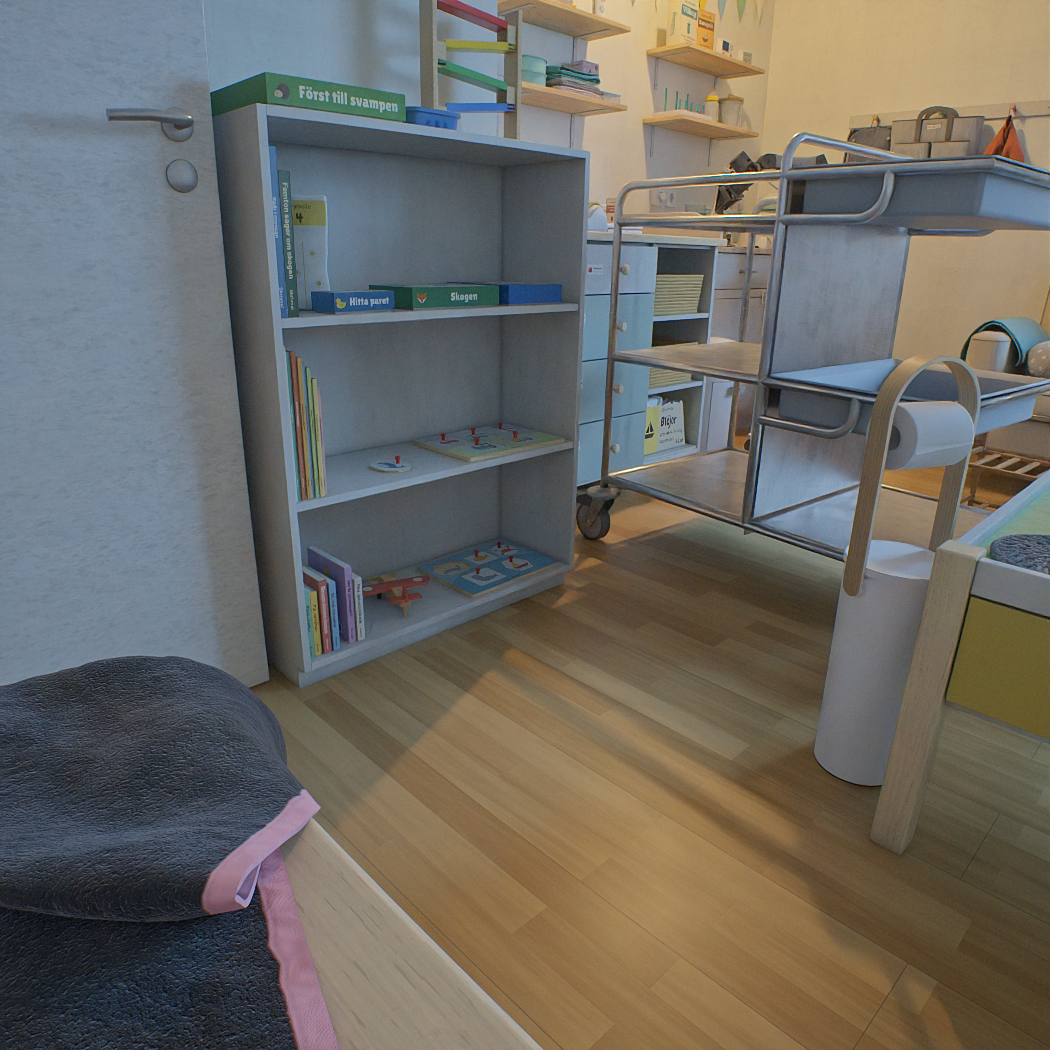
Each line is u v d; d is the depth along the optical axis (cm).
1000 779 125.0
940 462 108.3
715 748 133.5
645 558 217.6
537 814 117.1
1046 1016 83.8
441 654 163.9
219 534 135.9
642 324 252.6
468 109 160.3
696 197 369.0
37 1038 16.0
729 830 114.1
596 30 279.5
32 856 19.4
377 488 147.5
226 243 129.8
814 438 193.3
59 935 18.6
